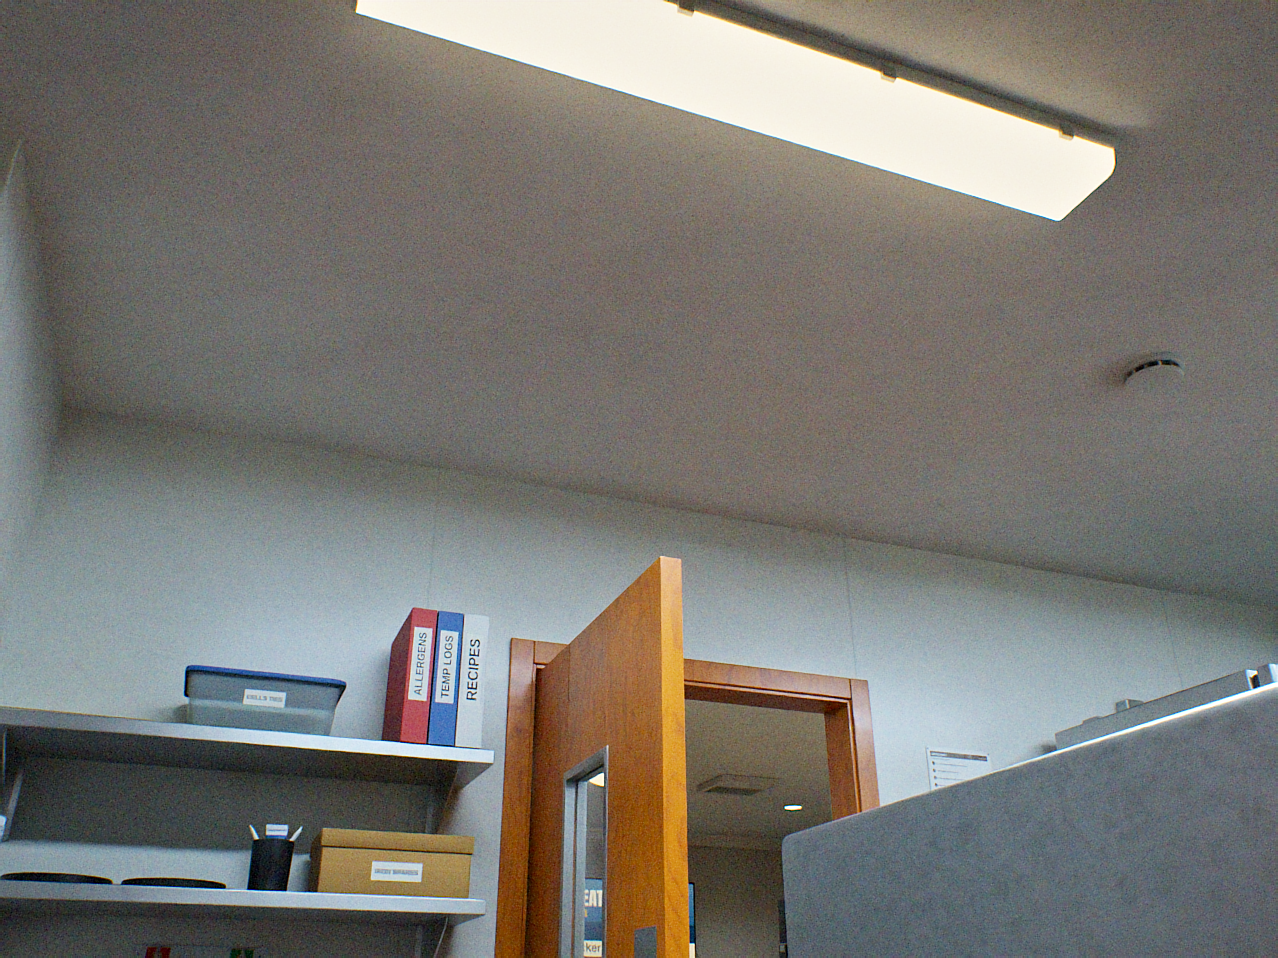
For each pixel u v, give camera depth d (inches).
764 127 66.50
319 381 97.65
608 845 81.55
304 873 92.27
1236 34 63.59
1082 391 99.12
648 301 86.91
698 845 346.50
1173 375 93.83
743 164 73.15
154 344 92.39
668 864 71.47
